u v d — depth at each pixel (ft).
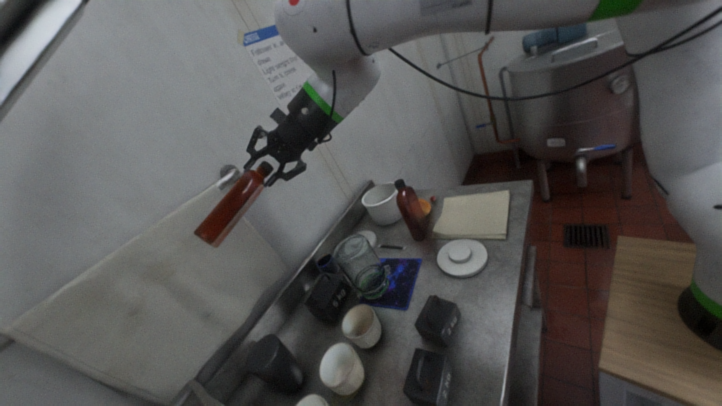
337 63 1.321
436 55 6.402
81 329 1.535
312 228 3.205
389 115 4.655
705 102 1.256
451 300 2.056
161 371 1.812
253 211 2.643
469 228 2.563
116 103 1.898
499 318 1.786
